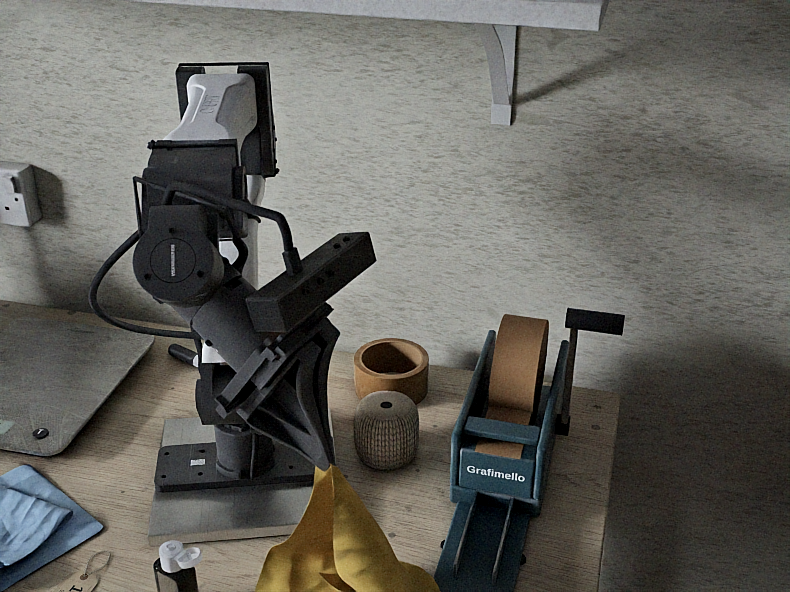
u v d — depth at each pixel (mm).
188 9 1158
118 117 1257
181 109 954
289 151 1214
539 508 1013
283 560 898
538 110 1103
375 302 1290
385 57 1121
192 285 665
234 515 1008
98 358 1257
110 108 1254
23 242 1404
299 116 1187
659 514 1334
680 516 1326
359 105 1159
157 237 669
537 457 980
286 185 1239
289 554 897
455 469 1016
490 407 1064
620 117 1081
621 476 1320
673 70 1041
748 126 1048
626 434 1284
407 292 1269
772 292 1133
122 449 1129
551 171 1134
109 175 1306
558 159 1124
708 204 1102
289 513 1010
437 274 1243
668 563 1371
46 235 1386
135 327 960
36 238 1394
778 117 1035
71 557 975
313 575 893
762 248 1110
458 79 1110
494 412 1056
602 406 1205
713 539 1330
